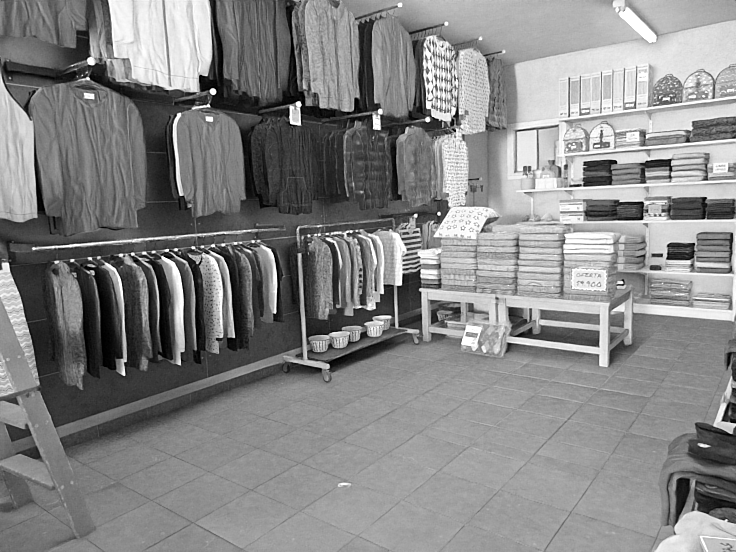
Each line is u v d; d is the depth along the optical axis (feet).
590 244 12.791
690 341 14.878
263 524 7.136
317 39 11.892
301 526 7.057
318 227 14.522
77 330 8.272
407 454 8.925
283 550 6.583
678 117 18.009
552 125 20.493
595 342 15.123
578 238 13.028
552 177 19.817
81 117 8.591
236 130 10.862
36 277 9.183
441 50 15.507
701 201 16.960
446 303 19.492
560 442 9.132
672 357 13.500
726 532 3.349
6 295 7.983
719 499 4.498
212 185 10.479
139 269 9.049
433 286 15.641
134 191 9.303
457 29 16.491
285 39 11.369
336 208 15.052
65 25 7.983
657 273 18.975
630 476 7.960
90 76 9.613
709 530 3.353
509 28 16.616
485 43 18.121
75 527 6.935
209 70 10.523
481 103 17.504
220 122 10.555
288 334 13.843
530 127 20.962
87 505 7.791
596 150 18.924
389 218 15.394
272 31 11.141
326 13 12.104
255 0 10.760
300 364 14.216
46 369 9.377
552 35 17.545
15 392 6.252
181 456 9.198
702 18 16.495
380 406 11.059
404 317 17.978
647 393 11.177
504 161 21.804
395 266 15.102
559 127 20.308
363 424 10.199
